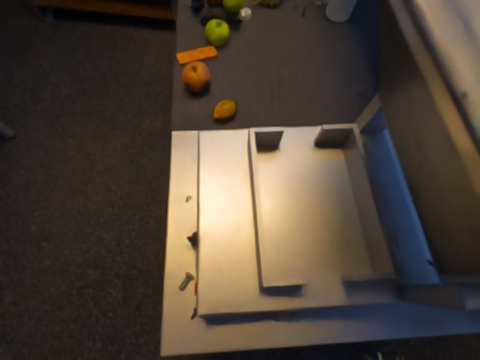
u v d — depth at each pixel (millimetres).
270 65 786
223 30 762
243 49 811
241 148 572
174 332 501
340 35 846
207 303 447
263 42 825
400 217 516
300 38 836
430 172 264
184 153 659
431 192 278
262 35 838
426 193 299
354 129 520
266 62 790
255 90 745
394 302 455
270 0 858
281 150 573
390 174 554
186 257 557
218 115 670
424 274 474
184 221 589
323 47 822
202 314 440
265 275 406
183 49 805
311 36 841
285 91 746
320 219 511
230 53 803
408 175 370
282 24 862
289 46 820
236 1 828
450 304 357
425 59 221
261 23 861
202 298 450
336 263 478
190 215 595
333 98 740
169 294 527
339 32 852
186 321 509
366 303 453
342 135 548
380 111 514
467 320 520
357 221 511
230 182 539
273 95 739
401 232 504
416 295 423
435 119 214
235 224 504
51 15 2115
